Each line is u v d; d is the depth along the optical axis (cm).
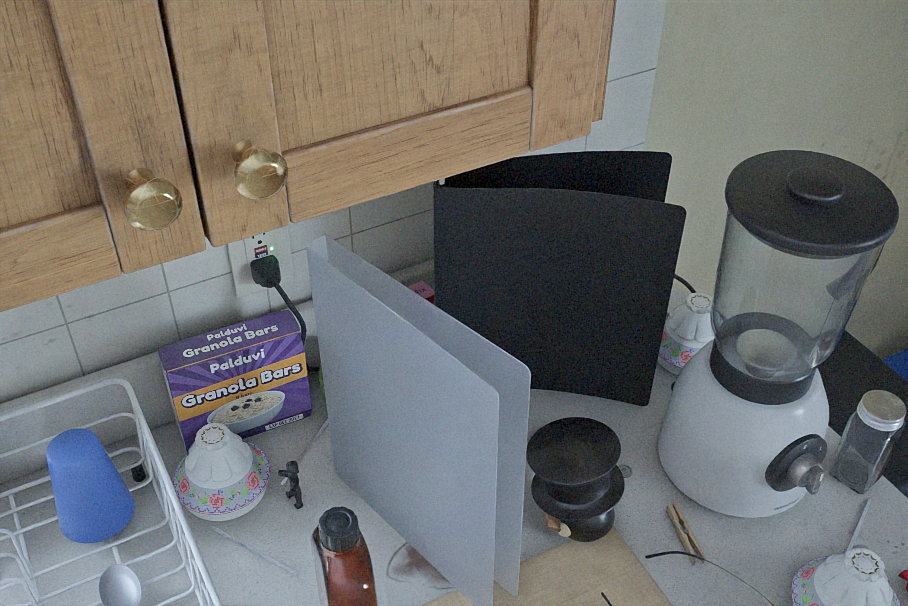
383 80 65.7
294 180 66.1
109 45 54.6
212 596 84.5
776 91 137.9
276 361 108.5
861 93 147.8
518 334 114.1
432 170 71.5
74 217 59.9
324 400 118.4
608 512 101.6
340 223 113.7
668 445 107.5
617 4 114.5
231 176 63.5
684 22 121.4
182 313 110.3
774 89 137.4
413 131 68.5
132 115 57.7
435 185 102.9
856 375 163.4
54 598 98.2
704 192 143.5
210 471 102.8
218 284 110.3
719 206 147.3
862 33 139.5
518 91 71.2
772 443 98.5
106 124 57.3
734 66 130.6
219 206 64.4
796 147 147.9
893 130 157.9
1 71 53.4
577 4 68.9
